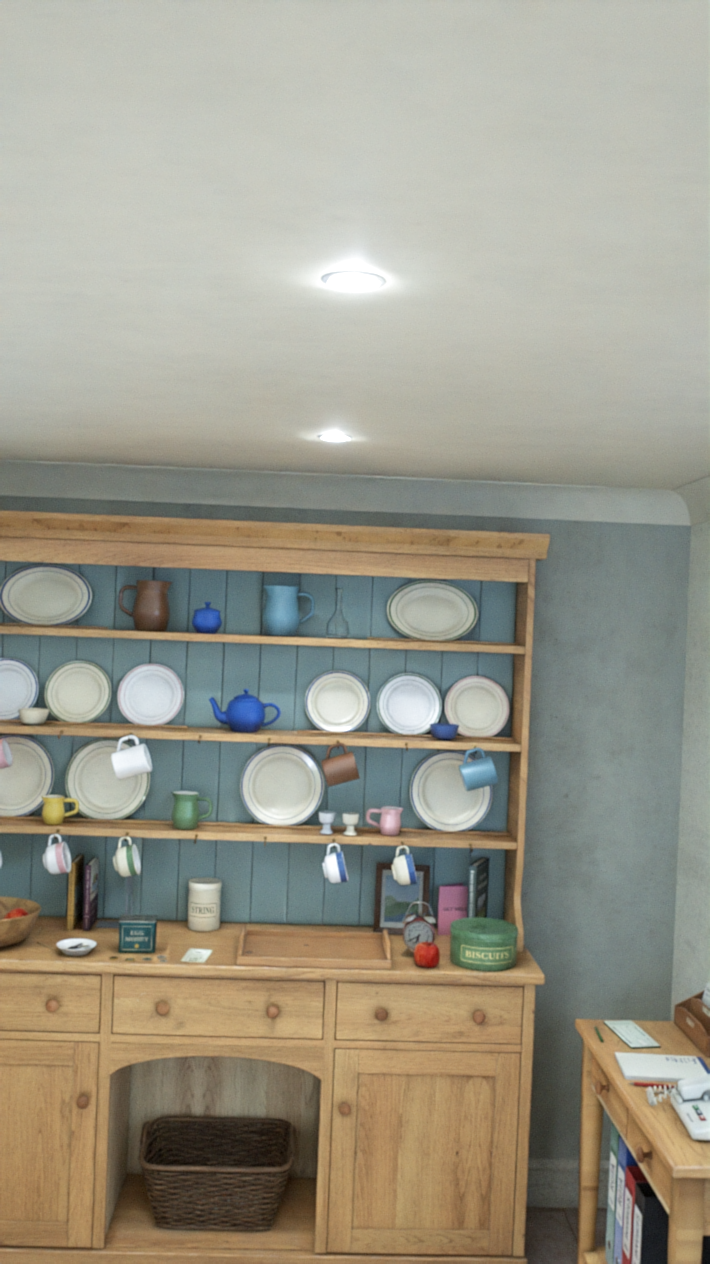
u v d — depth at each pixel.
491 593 3.623
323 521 3.638
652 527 3.681
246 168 1.174
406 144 1.100
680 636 3.685
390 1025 3.176
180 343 1.934
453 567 3.432
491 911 3.626
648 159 1.111
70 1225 3.143
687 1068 2.761
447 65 0.941
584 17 0.858
